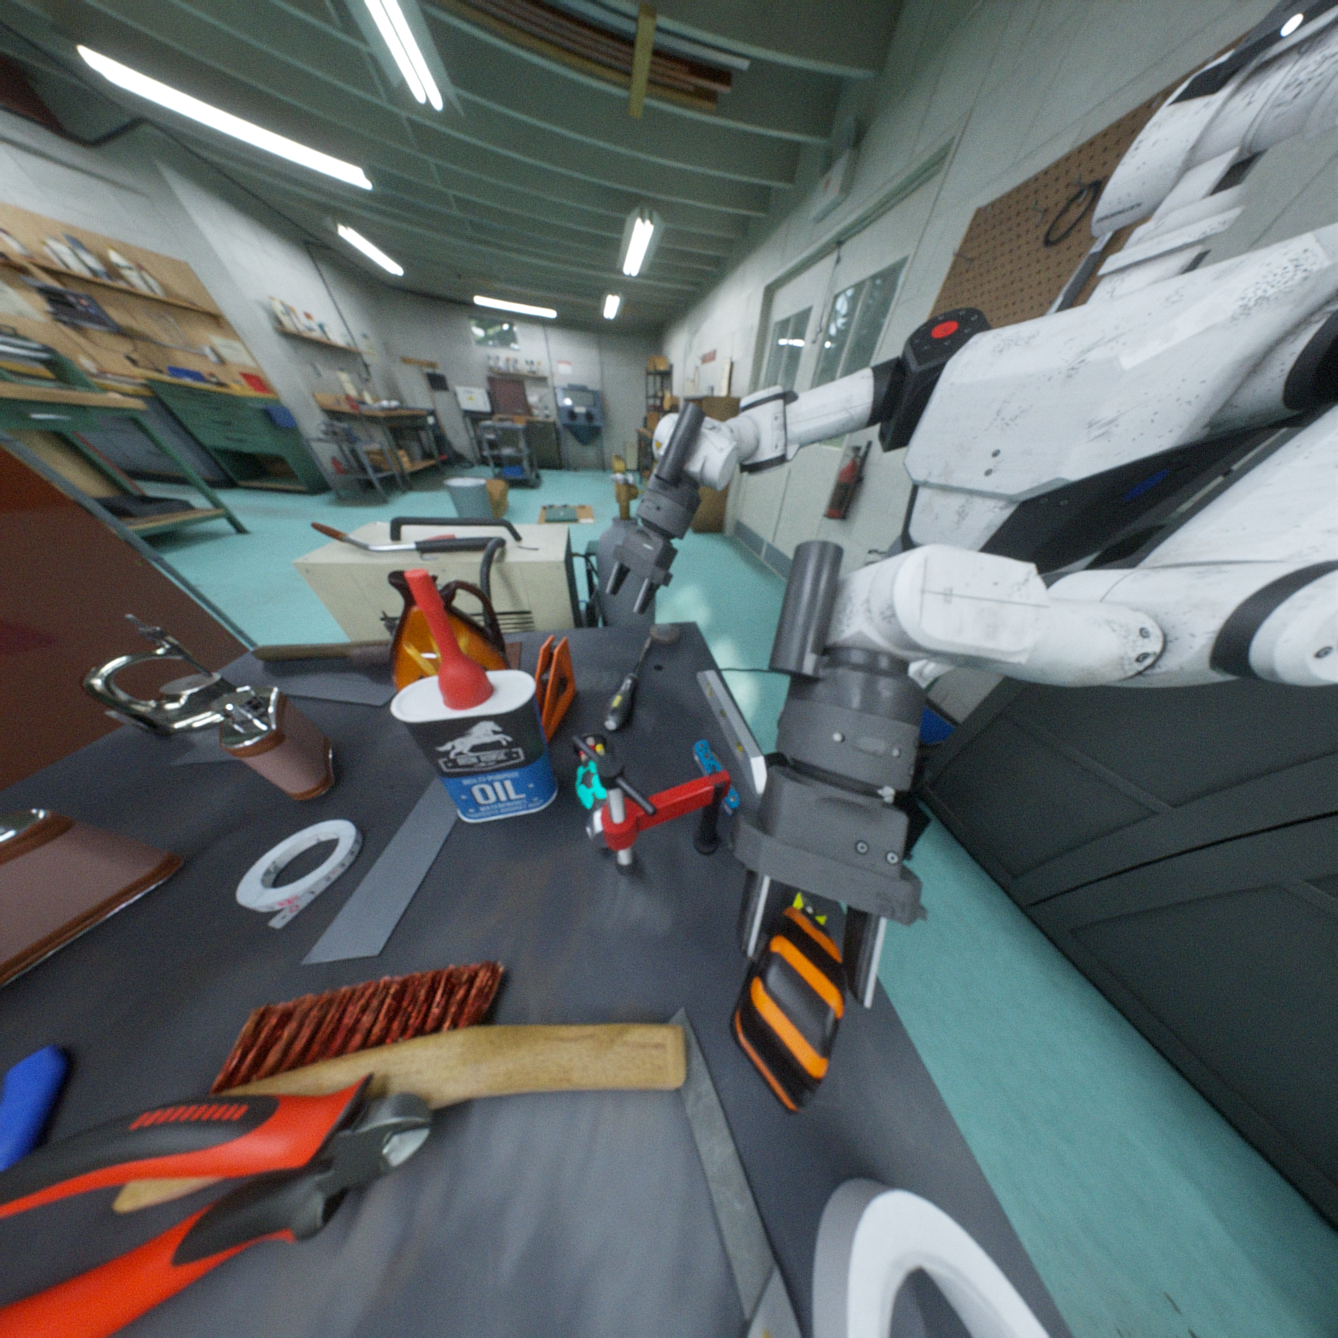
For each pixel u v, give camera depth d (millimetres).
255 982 272
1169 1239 757
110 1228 217
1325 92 339
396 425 5007
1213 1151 834
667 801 260
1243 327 341
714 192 2699
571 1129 222
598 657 598
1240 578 258
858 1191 201
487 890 310
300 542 3178
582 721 475
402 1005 239
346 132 2841
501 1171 214
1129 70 1164
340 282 5285
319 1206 196
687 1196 210
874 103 1906
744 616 2491
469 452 7329
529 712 289
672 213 2968
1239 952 747
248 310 3915
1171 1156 817
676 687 543
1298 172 942
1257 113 356
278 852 323
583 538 3771
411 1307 195
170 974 279
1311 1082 733
